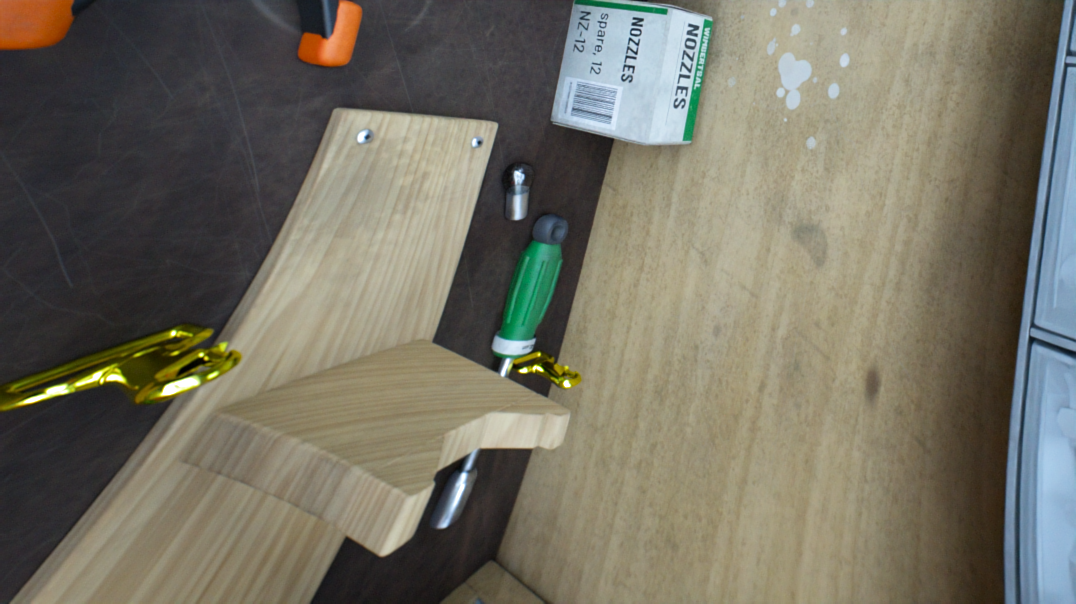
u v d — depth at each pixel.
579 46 0.517
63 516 0.361
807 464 0.447
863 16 0.498
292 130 0.373
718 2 0.567
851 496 0.431
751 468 0.465
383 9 0.401
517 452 0.542
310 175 0.379
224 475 0.352
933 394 0.420
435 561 0.503
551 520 0.530
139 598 0.377
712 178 0.530
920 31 0.474
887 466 0.424
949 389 0.416
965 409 0.410
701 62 0.521
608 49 0.502
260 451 0.347
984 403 0.406
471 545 0.525
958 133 0.446
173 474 0.368
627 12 0.498
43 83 0.319
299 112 0.374
